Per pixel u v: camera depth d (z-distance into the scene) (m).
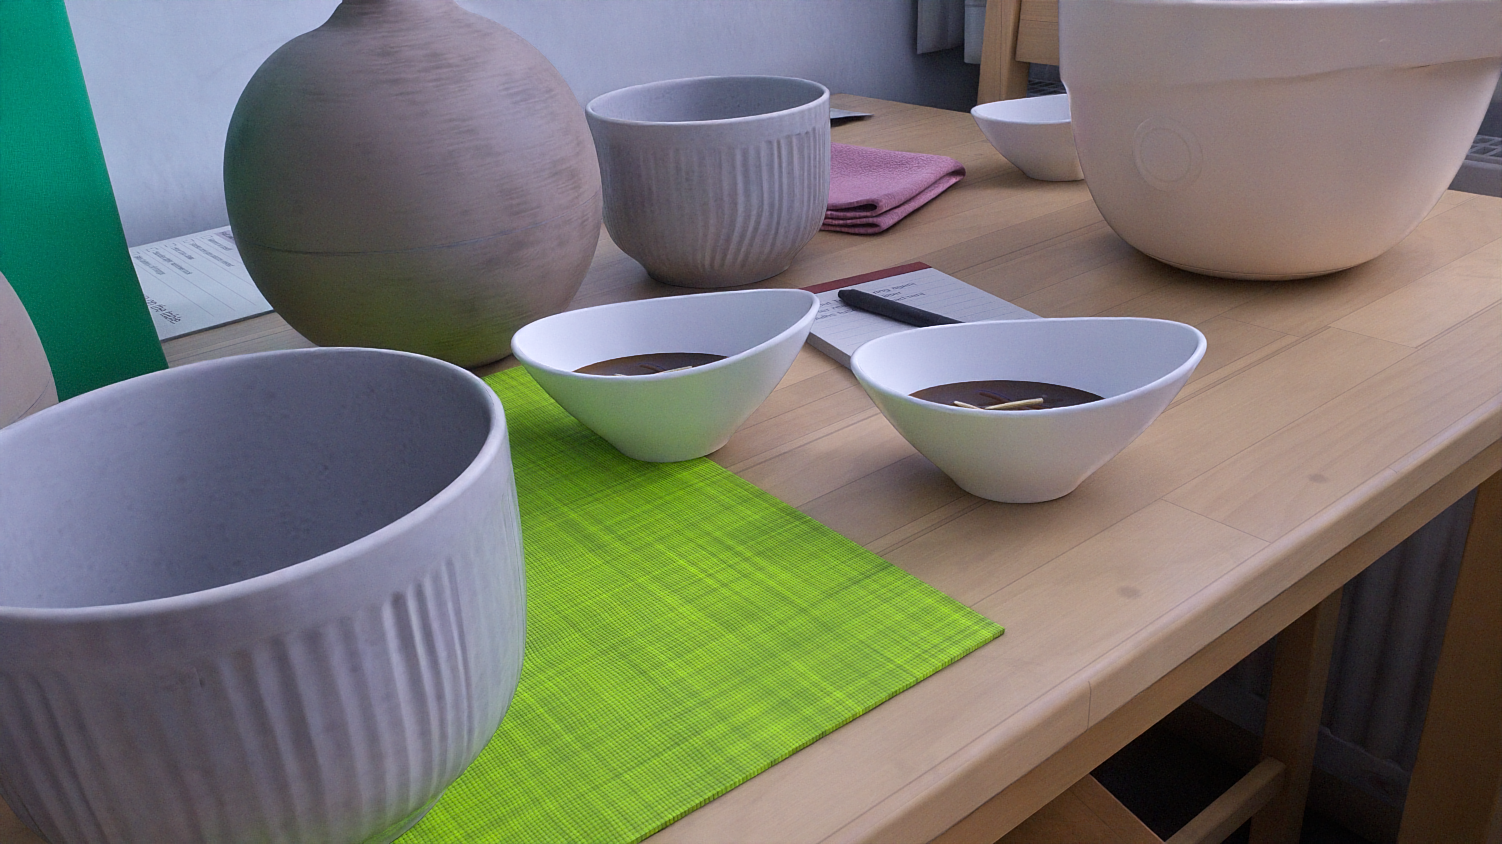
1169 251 0.651
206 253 0.817
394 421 0.361
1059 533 0.437
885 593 0.404
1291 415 0.511
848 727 0.348
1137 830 0.694
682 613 0.401
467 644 0.285
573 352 0.532
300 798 0.266
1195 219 0.620
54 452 0.330
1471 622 0.793
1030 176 0.878
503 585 0.299
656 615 0.400
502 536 0.298
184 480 0.360
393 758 0.276
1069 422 0.416
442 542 0.271
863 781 0.328
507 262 0.549
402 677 0.271
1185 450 0.488
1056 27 1.078
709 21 1.114
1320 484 0.458
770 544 0.437
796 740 0.341
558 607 0.408
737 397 0.474
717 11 1.116
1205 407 0.523
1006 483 0.448
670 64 1.102
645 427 0.481
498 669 0.302
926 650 0.375
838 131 1.055
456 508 0.274
